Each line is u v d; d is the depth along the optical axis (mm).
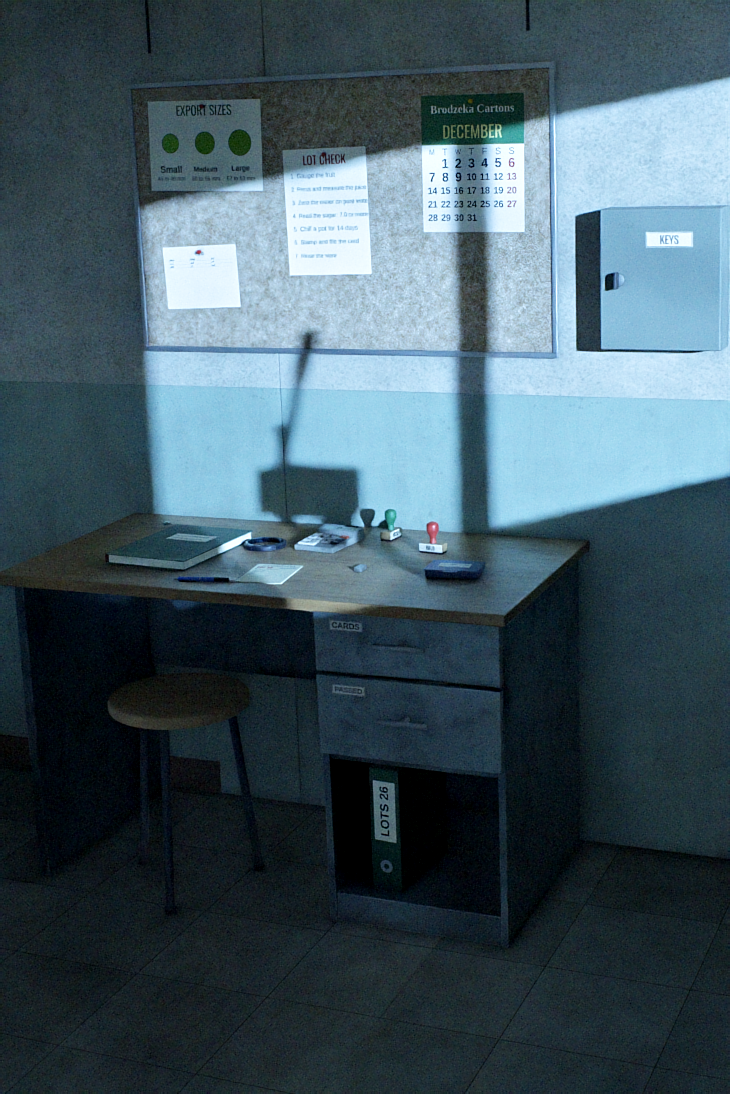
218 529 4006
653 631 3865
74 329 4278
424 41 3747
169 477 4272
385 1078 3078
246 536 3969
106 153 4124
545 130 3674
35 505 4453
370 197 3869
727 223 3558
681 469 3750
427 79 3750
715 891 3763
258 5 3879
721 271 3528
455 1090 3030
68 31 4085
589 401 3796
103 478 4350
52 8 4087
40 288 4289
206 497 4244
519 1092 3016
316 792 4324
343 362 4009
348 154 3864
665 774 3937
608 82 3610
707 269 3535
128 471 4315
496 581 3553
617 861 3935
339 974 3463
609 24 3581
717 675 3830
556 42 3633
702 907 3690
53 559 3883
